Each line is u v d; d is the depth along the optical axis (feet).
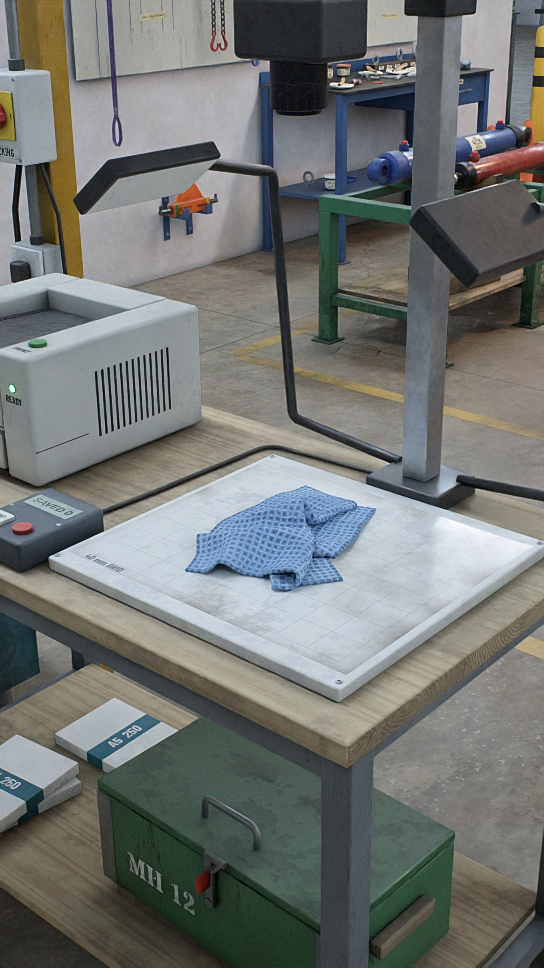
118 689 7.814
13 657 8.465
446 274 5.218
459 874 6.242
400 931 5.283
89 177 18.363
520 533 5.282
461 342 16.685
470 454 13.103
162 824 5.649
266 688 4.219
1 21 16.509
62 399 5.683
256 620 4.520
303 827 5.597
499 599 4.762
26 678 8.613
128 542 5.114
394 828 5.583
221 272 20.309
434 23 4.766
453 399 14.653
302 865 5.368
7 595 4.997
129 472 5.934
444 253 3.784
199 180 20.133
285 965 5.314
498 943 5.825
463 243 3.781
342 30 4.091
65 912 6.032
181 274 20.221
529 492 5.310
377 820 5.635
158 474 5.908
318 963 5.134
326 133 22.276
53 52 6.904
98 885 6.201
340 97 19.624
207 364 15.960
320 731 3.991
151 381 6.097
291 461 5.883
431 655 4.399
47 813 6.716
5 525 5.114
